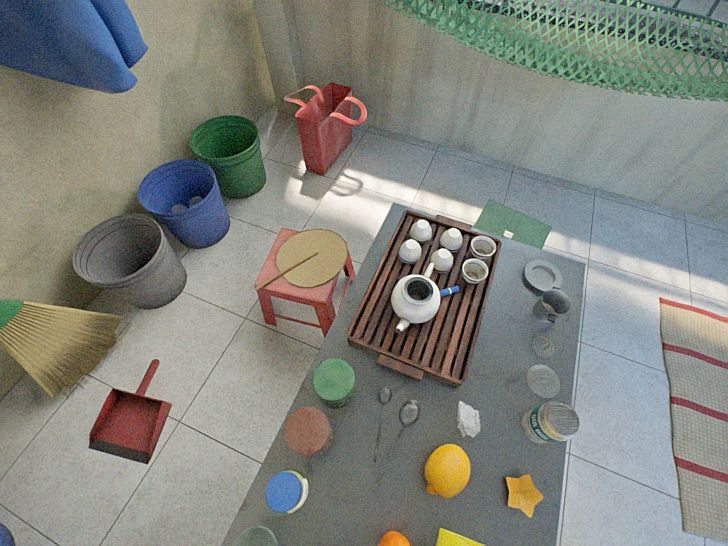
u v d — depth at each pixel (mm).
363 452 672
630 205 1604
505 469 658
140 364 1209
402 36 1447
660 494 1017
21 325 970
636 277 1402
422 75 1547
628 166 1510
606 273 1411
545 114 1473
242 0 1522
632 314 1317
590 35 1201
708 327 1287
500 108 1529
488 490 640
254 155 1462
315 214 1562
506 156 1708
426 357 733
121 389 1165
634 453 1073
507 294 852
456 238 846
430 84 1566
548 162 1645
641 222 1550
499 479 650
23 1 770
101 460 1057
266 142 1812
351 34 1523
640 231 1524
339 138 1663
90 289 1314
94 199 1211
